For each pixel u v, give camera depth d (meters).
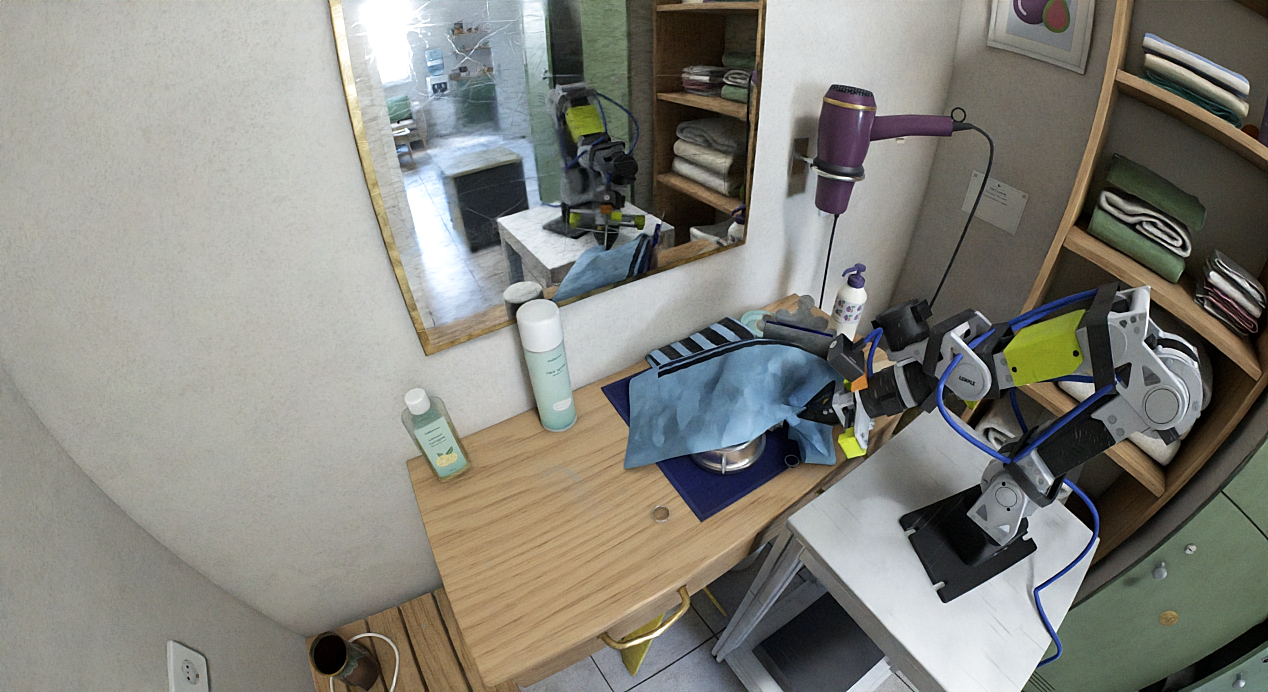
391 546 0.673
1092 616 0.525
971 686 0.293
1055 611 0.329
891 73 0.756
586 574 0.475
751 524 0.525
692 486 0.572
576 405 0.696
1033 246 0.873
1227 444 0.326
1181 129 0.420
